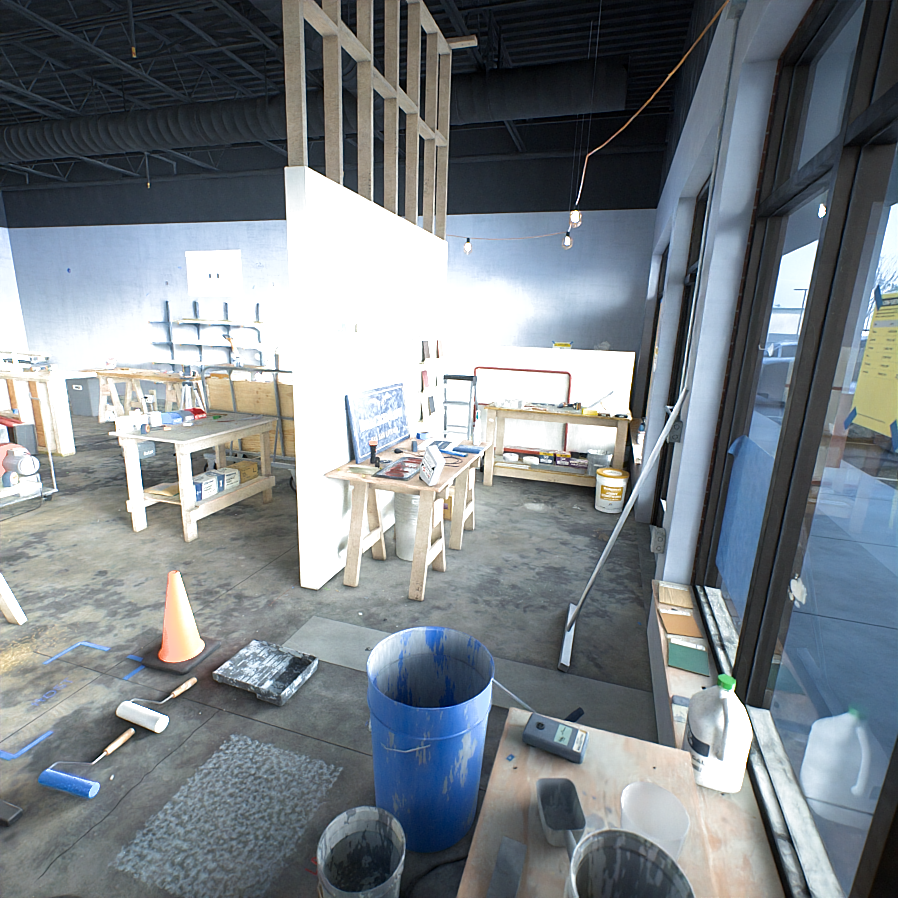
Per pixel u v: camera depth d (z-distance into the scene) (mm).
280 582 3313
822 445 1428
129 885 1521
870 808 1861
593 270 7423
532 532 4280
